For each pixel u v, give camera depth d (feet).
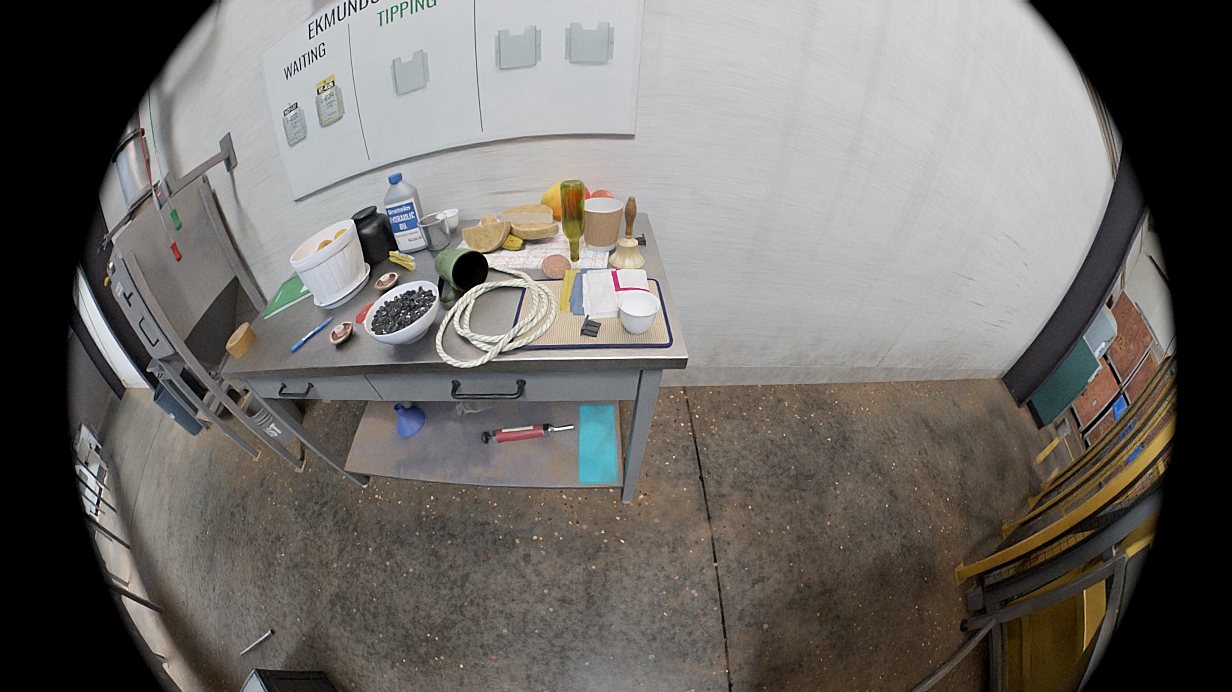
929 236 2.921
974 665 1.535
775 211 2.978
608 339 1.793
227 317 2.280
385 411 3.982
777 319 4.262
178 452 2.760
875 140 2.106
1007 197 1.918
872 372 5.427
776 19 1.330
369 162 2.079
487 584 3.272
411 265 2.204
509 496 4.054
